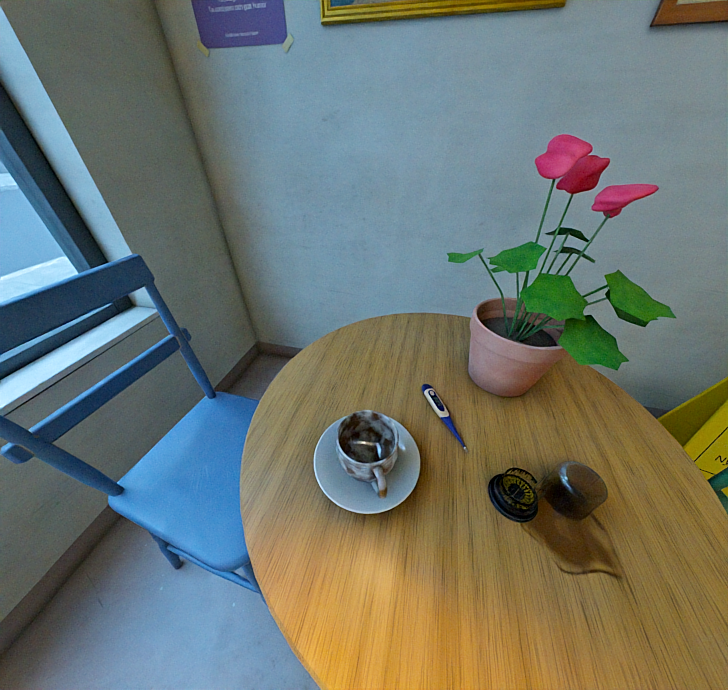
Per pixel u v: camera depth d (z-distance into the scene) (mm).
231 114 961
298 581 280
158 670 705
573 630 253
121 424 934
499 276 1072
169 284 1027
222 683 689
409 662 237
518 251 362
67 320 518
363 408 453
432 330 629
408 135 875
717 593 273
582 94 732
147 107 858
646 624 256
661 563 292
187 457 688
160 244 969
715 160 745
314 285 1309
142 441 1021
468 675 232
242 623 773
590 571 286
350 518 325
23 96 659
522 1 653
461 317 672
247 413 792
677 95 693
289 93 885
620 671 233
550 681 229
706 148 736
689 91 685
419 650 243
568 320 329
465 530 315
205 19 824
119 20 754
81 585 837
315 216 1107
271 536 311
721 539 309
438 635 250
